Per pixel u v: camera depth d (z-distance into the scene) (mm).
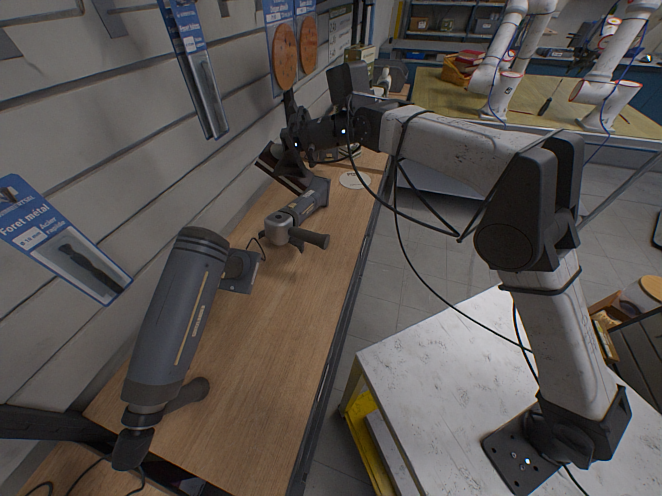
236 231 737
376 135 347
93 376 435
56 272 244
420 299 1575
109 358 457
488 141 240
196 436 407
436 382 425
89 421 419
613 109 1307
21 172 292
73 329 387
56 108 308
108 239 409
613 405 266
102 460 387
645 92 2185
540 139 218
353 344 1383
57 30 292
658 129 1408
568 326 251
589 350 256
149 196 458
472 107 1641
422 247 1877
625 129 1406
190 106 498
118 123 380
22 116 282
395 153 340
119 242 425
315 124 426
